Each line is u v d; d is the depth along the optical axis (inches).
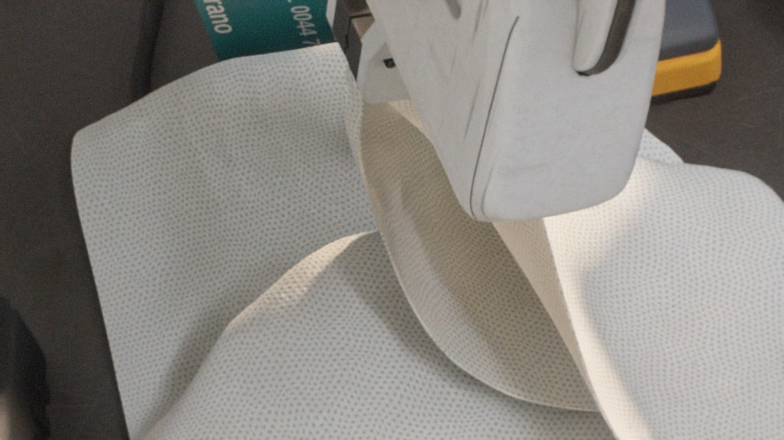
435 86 17.51
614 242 25.48
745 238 25.62
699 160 28.00
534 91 16.14
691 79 28.12
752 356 24.67
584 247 25.19
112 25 30.61
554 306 22.02
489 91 16.35
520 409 25.00
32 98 30.16
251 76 27.49
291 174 28.08
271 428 24.50
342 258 25.29
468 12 16.50
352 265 25.23
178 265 28.09
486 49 16.23
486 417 24.89
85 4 30.89
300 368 24.69
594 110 16.50
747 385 24.42
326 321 24.89
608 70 16.27
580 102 16.39
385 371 24.73
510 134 16.39
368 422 24.46
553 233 24.92
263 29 28.21
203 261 28.13
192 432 24.85
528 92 16.13
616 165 17.08
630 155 17.05
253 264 28.07
